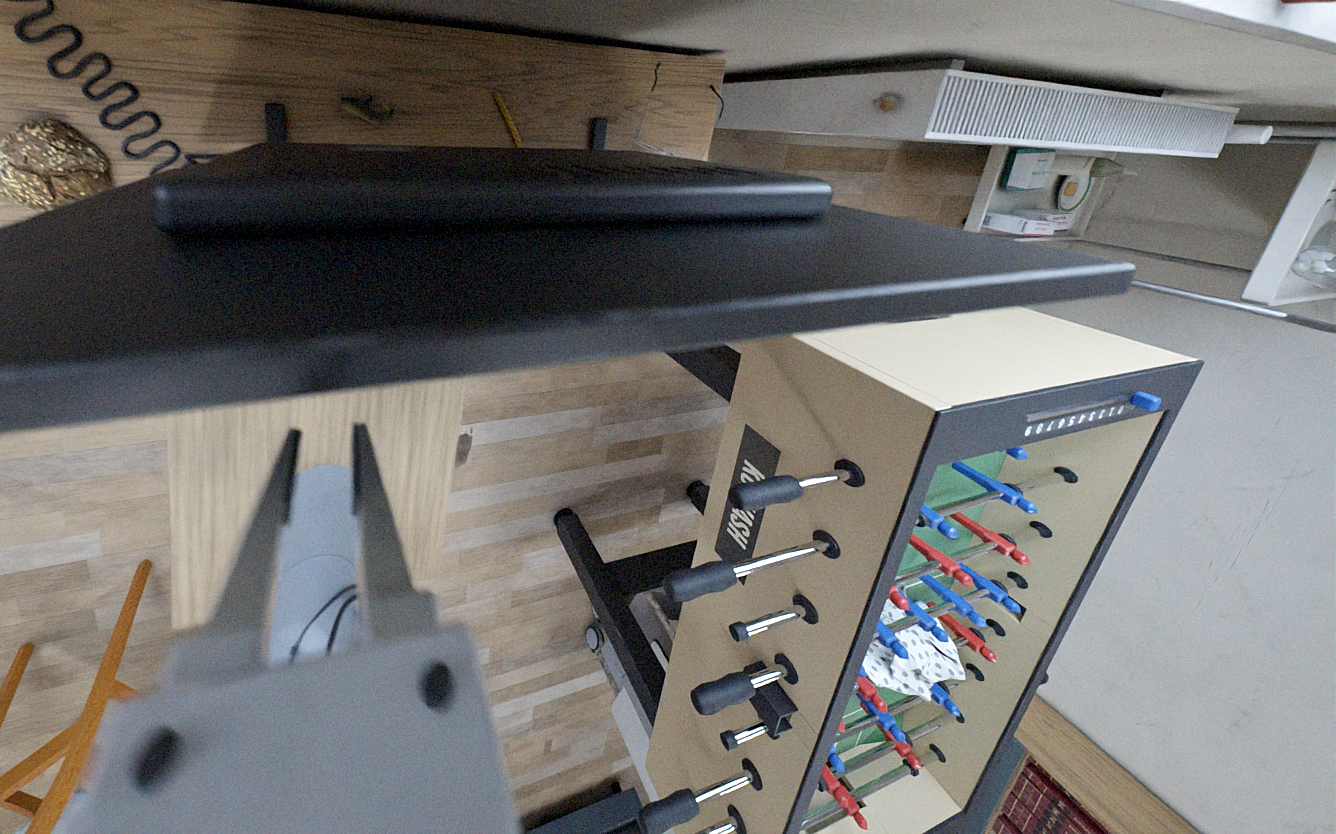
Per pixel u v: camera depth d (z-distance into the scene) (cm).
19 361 12.4
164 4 49.9
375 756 6.6
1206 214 139.5
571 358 17.1
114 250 21.8
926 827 101.1
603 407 158.6
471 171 30.4
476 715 7.2
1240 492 134.1
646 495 176.4
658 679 116.2
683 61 69.7
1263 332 130.8
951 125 62.8
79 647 126.2
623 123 69.5
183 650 8.7
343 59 56.3
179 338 13.9
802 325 20.2
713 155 144.7
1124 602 154.0
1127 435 82.3
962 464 89.5
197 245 23.1
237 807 6.0
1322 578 122.7
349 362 14.6
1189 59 57.2
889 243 29.9
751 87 87.9
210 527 67.8
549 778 206.2
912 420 60.3
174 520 65.9
